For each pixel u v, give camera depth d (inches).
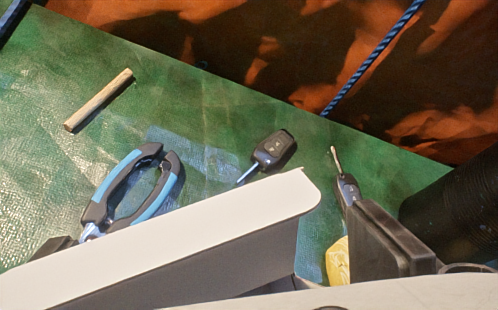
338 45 23.63
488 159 16.12
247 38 23.42
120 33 23.33
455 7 19.73
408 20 20.56
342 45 23.55
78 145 16.10
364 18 21.78
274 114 20.43
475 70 23.24
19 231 13.98
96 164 16.02
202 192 17.08
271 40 23.27
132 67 18.70
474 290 2.14
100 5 22.35
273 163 18.47
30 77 16.70
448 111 25.66
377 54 22.25
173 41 24.26
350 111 27.00
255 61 24.32
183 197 16.66
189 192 16.85
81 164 15.80
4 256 13.48
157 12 22.20
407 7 20.81
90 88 17.45
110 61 18.44
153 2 21.83
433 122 26.33
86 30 18.74
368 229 4.26
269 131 19.83
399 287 2.22
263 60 24.11
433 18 20.54
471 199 16.43
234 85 20.37
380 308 2.05
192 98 19.10
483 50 22.09
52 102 16.54
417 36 21.41
